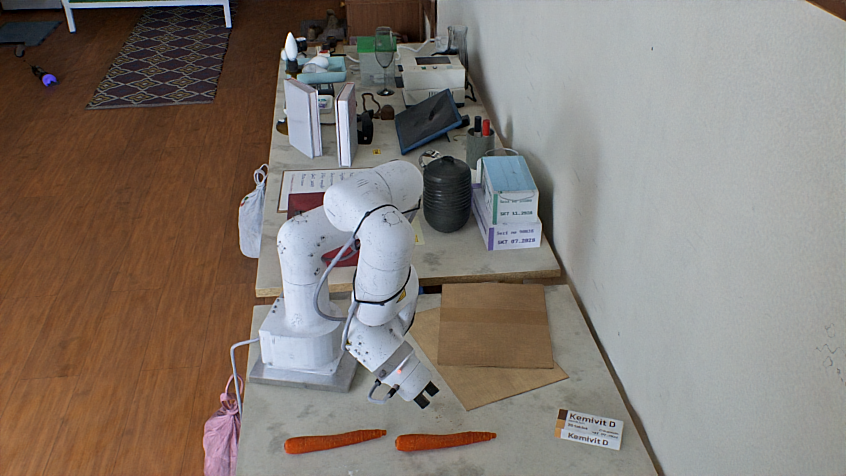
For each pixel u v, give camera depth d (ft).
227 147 13.747
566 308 5.579
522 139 7.216
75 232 11.355
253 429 4.596
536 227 6.167
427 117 7.909
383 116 8.328
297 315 4.833
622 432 4.574
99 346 9.205
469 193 6.289
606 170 5.000
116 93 15.819
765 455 3.271
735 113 3.347
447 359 5.076
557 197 6.167
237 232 11.352
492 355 5.109
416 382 4.421
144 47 18.225
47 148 13.715
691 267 3.859
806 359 2.936
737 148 3.348
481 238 6.370
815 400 2.895
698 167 3.720
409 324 4.595
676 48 3.881
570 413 4.601
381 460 4.396
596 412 4.711
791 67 2.920
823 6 2.582
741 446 3.469
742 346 3.407
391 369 4.393
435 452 4.445
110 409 8.334
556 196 6.194
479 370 5.008
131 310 9.790
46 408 8.348
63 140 13.992
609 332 5.129
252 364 5.078
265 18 20.214
